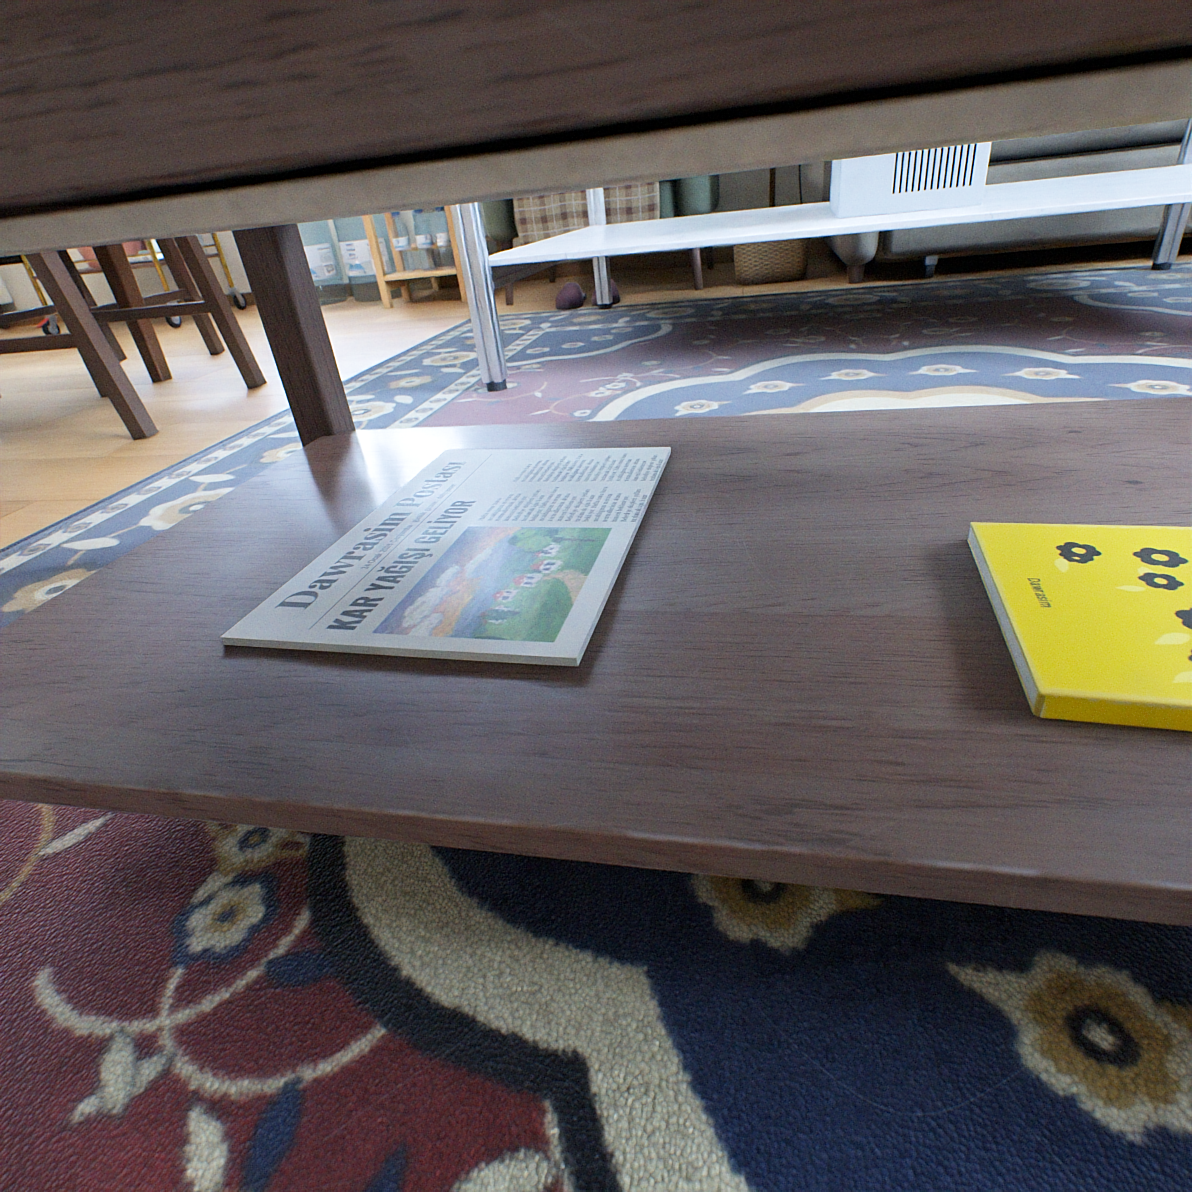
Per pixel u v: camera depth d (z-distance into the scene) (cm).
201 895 38.5
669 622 34.8
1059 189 131.4
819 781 24.8
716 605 35.7
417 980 32.9
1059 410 55.7
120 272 168.5
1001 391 101.4
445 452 60.4
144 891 39.1
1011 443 50.7
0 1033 32.8
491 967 33.1
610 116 12.4
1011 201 117.6
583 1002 31.2
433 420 119.8
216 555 47.8
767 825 23.4
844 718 27.5
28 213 42.7
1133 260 190.7
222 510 55.5
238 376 176.8
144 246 297.6
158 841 42.2
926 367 116.7
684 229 142.3
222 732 30.8
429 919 35.7
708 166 13.9
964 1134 25.6
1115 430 50.8
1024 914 32.6
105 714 32.9
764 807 24.1
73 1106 29.7
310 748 29.2
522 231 222.1
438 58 12.4
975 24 10.7
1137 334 121.2
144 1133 28.5
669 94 12.0
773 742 26.7
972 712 27.1
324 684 33.2
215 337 211.0
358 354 186.9
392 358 174.7
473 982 32.6
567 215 217.2
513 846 25.3
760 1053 28.7
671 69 11.8
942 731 26.3
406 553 43.8
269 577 44.0
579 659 32.5
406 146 13.4
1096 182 138.2
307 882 38.5
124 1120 29.0
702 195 211.1
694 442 58.1
